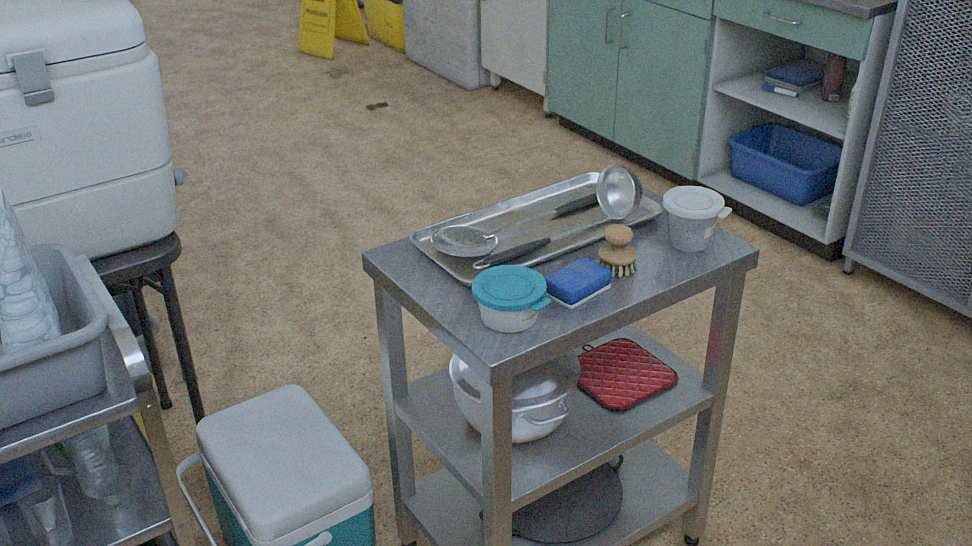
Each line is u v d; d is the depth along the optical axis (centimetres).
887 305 287.4
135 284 229.2
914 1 252.9
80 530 157.9
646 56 343.0
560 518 192.0
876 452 231.7
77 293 152.4
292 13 571.8
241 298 297.1
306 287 302.0
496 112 428.1
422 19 467.7
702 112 330.6
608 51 360.0
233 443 189.1
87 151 168.6
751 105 340.9
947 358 264.0
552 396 165.2
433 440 172.7
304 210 348.2
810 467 227.6
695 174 343.6
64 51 159.4
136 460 172.3
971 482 222.4
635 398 180.6
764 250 317.3
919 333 274.6
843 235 305.8
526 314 143.6
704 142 334.7
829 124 291.8
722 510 216.1
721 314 173.3
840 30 270.5
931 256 285.2
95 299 145.0
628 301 152.6
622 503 195.8
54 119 162.5
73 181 169.8
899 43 260.1
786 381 256.4
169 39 531.0
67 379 141.2
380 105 437.9
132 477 168.5
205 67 488.6
